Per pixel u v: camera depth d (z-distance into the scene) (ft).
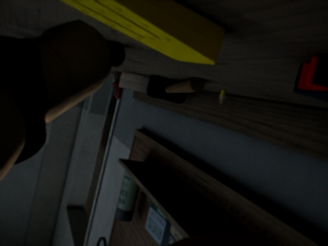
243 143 2.833
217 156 3.160
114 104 11.830
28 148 0.184
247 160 2.739
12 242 11.356
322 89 0.761
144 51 1.472
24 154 0.184
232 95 3.005
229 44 0.876
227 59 1.125
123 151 6.003
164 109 4.608
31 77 0.169
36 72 0.174
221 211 2.769
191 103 3.723
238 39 0.794
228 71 1.433
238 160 2.850
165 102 4.435
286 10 0.519
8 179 11.014
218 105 3.188
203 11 0.636
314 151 2.051
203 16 0.656
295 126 2.234
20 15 1.319
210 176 3.004
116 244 5.055
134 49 1.490
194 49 0.659
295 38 0.663
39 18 1.271
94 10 0.618
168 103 4.333
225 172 2.990
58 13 1.057
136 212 4.551
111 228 5.757
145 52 1.498
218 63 1.271
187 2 0.605
